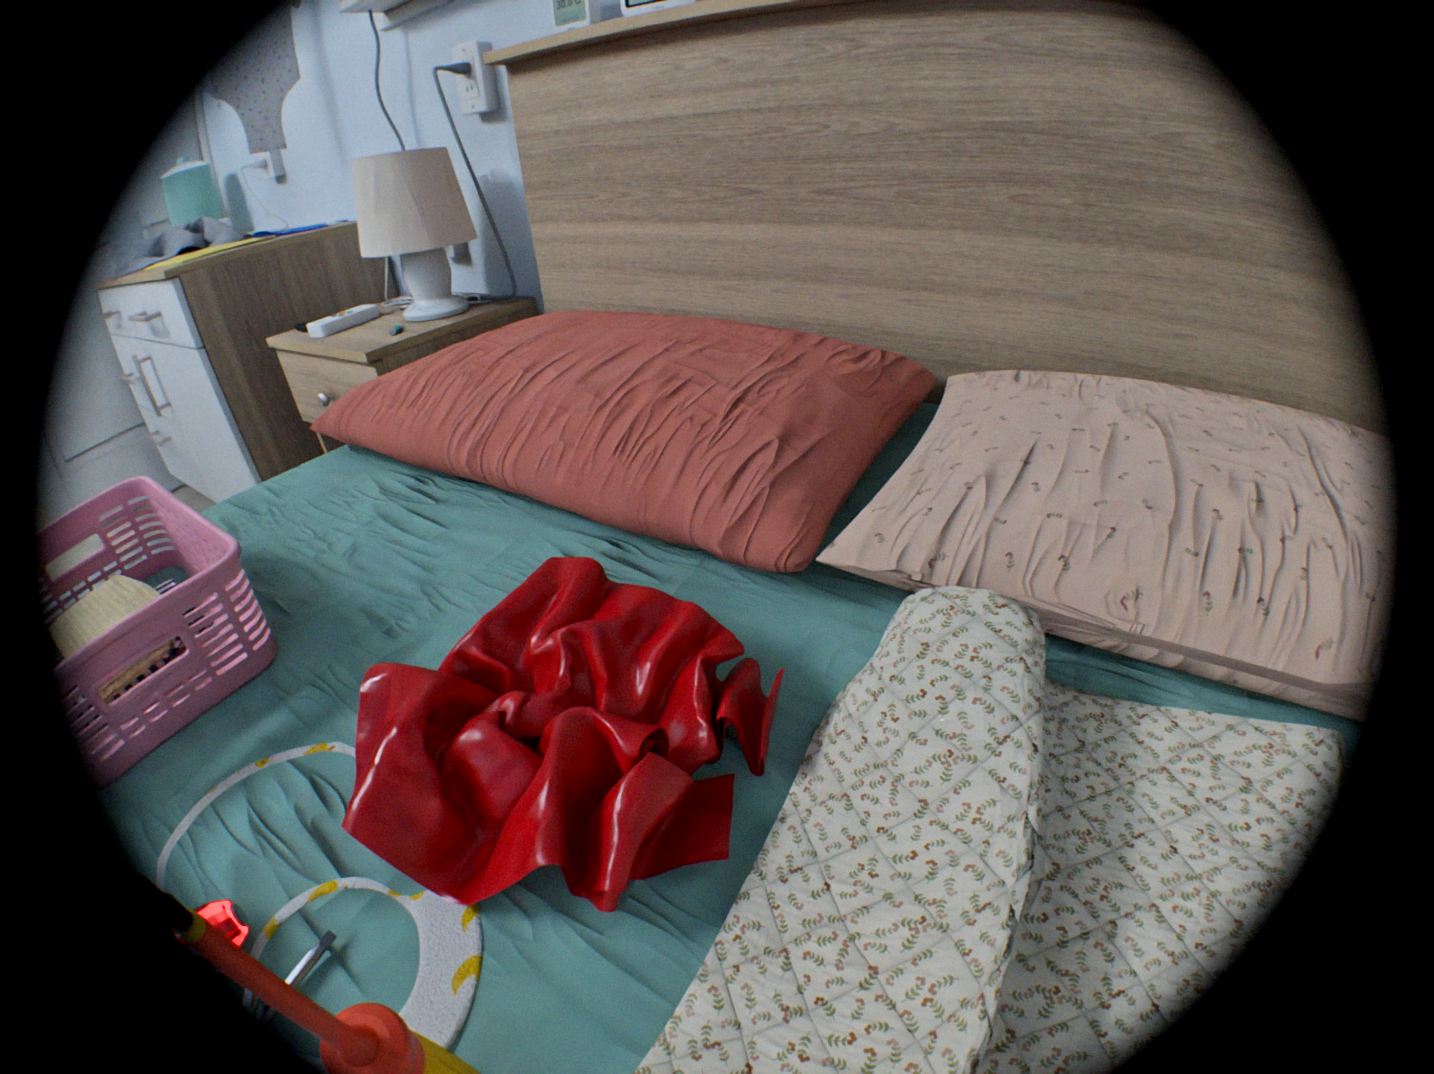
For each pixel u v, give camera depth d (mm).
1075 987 225
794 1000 231
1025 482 412
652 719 358
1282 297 541
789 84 699
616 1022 235
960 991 198
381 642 450
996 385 586
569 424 548
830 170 730
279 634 461
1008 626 327
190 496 1781
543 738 313
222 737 370
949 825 270
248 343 1125
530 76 868
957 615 340
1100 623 356
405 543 568
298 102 1251
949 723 300
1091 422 460
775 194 782
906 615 364
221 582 378
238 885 282
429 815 289
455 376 648
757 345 650
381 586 511
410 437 630
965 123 627
